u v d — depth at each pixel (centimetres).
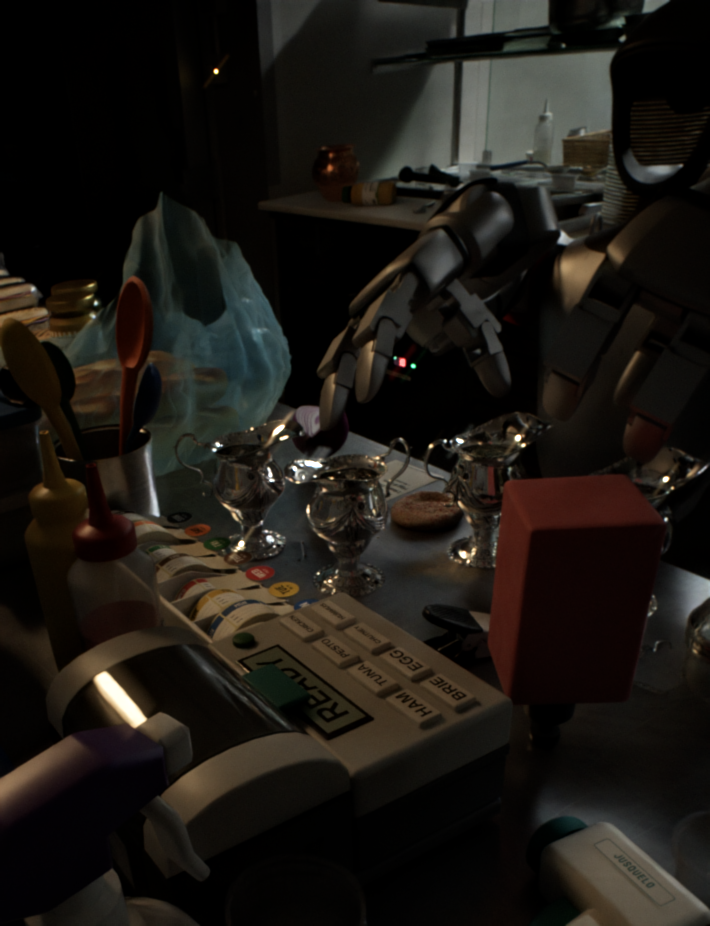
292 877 50.8
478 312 71.6
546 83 323.4
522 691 58.6
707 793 59.4
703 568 203.5
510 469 81.4
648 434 53.9
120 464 85.9
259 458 87.0
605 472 75.5
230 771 46.2
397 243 251.1
